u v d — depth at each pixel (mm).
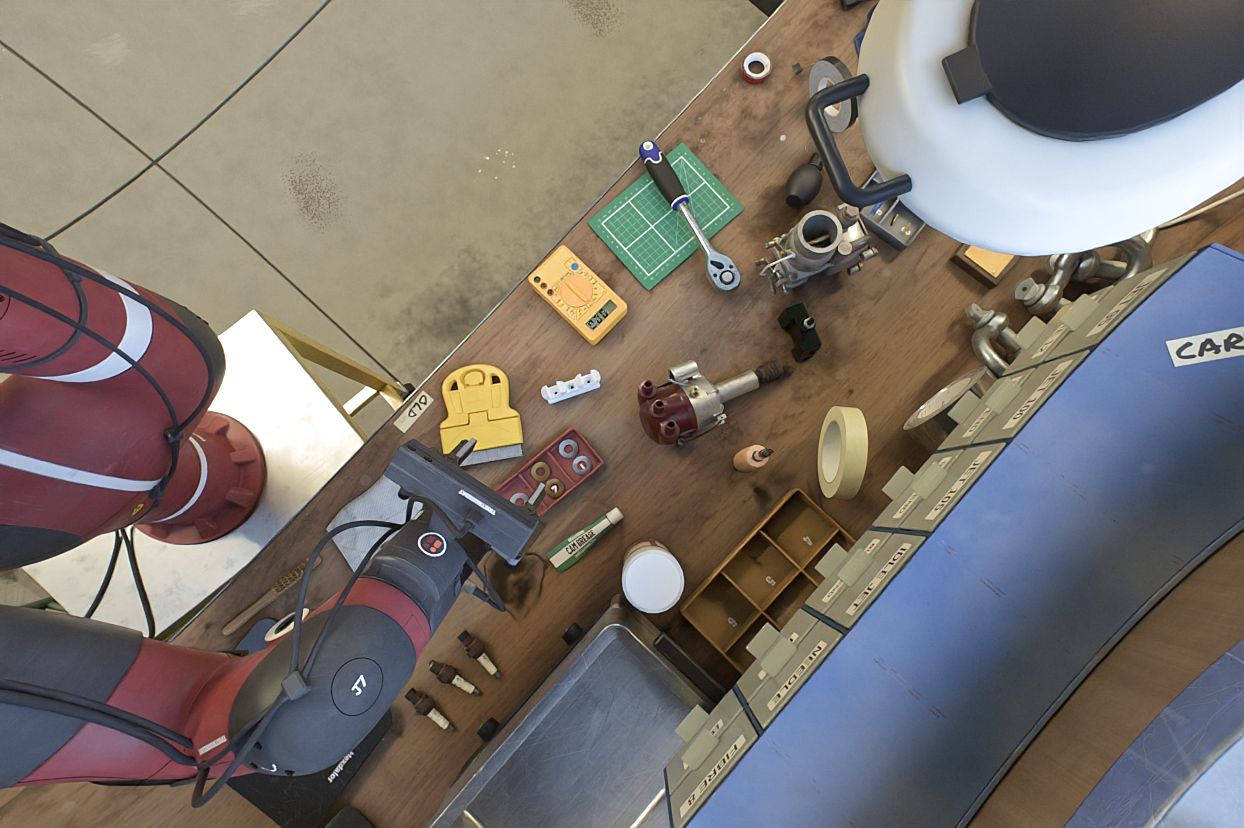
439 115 1887
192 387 700
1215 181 330
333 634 464
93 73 1903
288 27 1922
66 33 1913
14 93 1893
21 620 464
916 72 329
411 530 533
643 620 793
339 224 1850
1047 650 493
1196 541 502
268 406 1040
